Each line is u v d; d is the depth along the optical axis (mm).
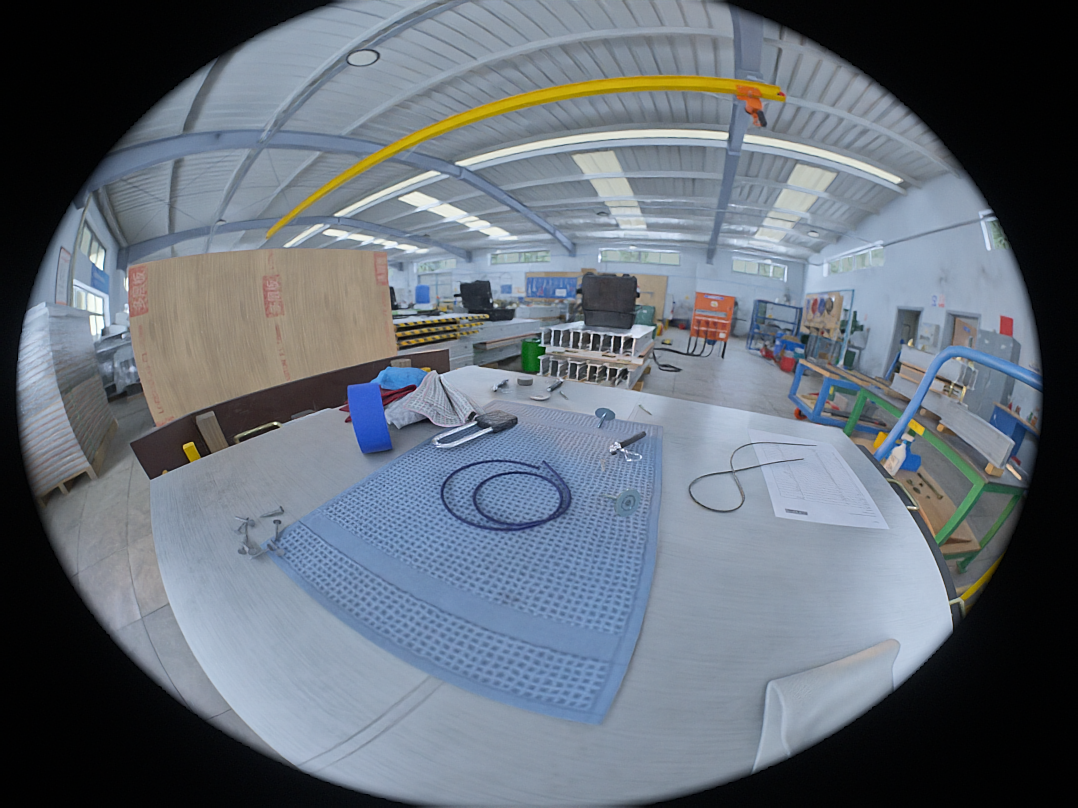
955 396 442
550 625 153
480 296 3252
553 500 305
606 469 366
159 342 343
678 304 11030
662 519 271
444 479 335
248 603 114
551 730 62
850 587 115
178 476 232
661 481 336
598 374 2378
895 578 87
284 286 634
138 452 218
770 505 269
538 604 173
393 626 139
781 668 69
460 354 2504
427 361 934
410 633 135
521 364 3132
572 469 367
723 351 4488
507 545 237
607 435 463
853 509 220
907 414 291
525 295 9223
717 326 4383
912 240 1688
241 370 574
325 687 67
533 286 8952
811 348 4522
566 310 8124
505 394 657
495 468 365
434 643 130
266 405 519
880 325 3559
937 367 216
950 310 1243
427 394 503
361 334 917
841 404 1530
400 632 135
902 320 2823
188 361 429
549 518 267
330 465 343
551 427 490
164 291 319
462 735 54
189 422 348
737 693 63
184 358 417
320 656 94
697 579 186
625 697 85
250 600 118
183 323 395
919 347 2264
